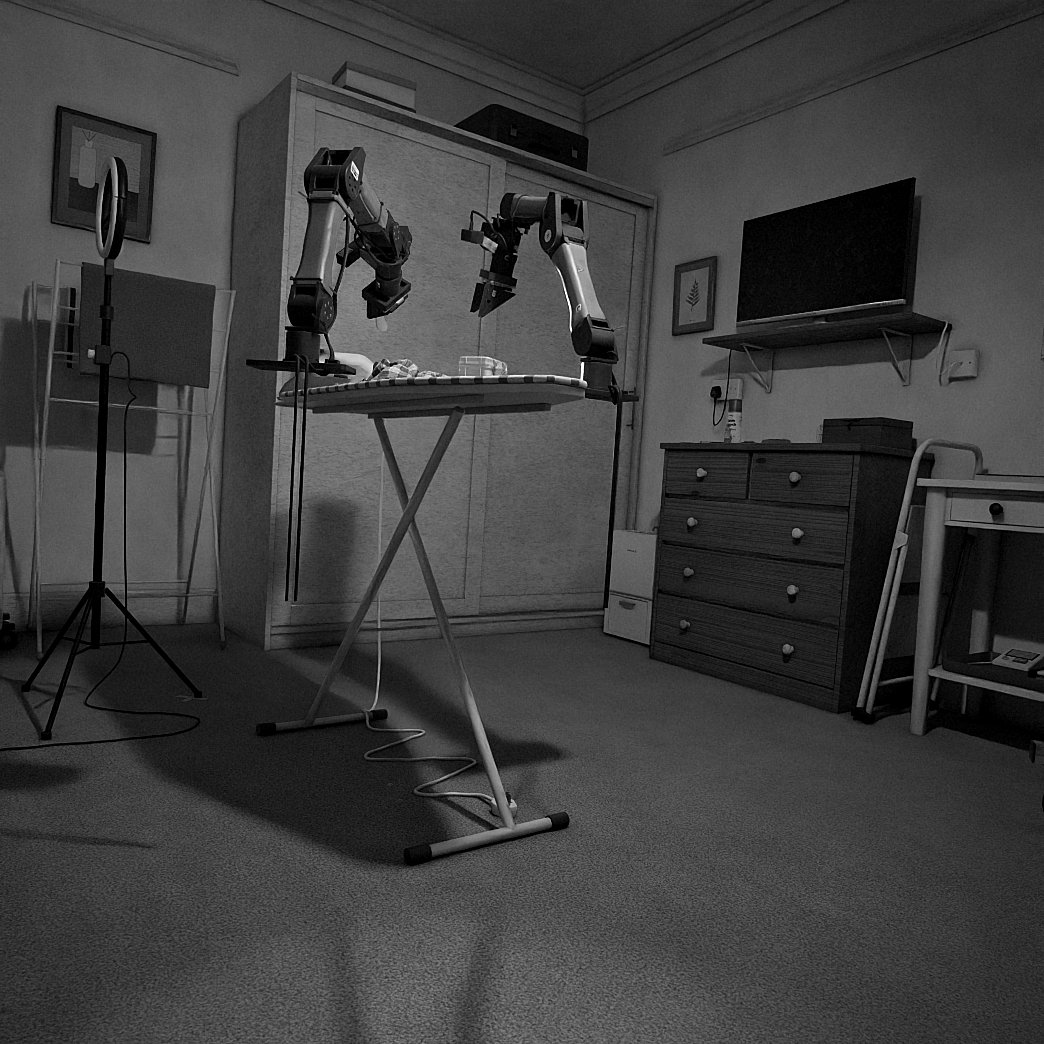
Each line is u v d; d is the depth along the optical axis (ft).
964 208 9.282
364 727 7.339
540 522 12.504
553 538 12.673
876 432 9.157
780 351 11.245
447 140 10.951
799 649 9.195
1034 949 4.317
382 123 10.408
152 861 4.667
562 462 12.652
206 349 9.543
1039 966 4.158
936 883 5.008
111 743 6.517
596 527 13.154
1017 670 8.028
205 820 5.243
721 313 12.084
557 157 12.466
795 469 9.279
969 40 9.247
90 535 10.674
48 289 10.177
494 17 12.135
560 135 12.464
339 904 4.341
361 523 10.723
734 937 4.263
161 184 10.814
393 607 11.062
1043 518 7.333
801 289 10.351
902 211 9.296
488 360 5.532
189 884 4.443
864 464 8.714
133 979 3.604
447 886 4.605
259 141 10.554
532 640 11.774
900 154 9.903
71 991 3.494
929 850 5.481
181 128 10.896
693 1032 3.493
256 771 6.131
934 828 5.859
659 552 10.950
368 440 10.684
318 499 10.360
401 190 10.660
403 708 8.003
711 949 4.138
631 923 4.338
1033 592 8.642
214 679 8.608
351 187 5.268
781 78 11.301
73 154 10.166
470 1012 3.533
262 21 11.373
